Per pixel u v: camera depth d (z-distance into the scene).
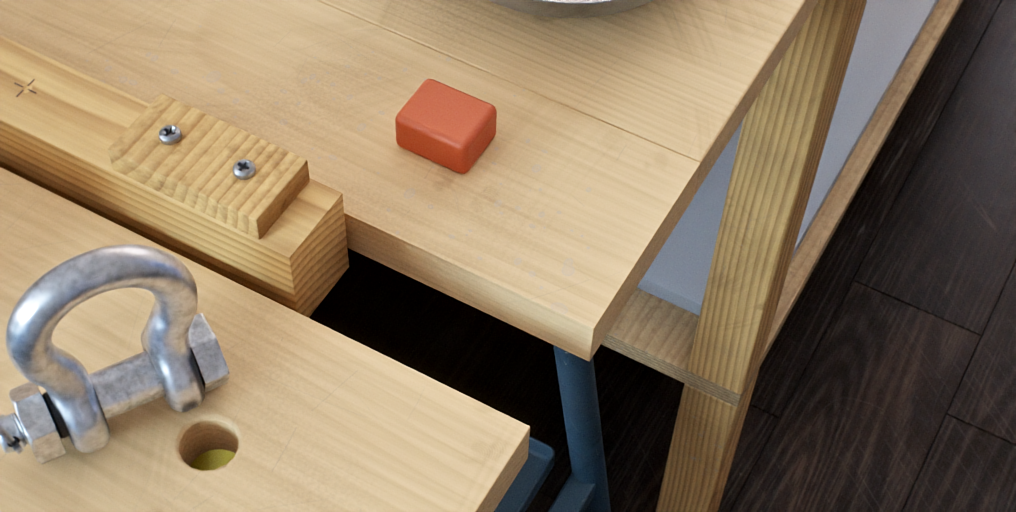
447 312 1.524
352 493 0.509
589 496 1.131
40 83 0.586
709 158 0.612
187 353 0.503
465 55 0.630
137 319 0.548
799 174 0.962
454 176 0.592
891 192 1.634
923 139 1.681
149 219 0.572
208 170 0.547
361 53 0.629
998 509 1.411
